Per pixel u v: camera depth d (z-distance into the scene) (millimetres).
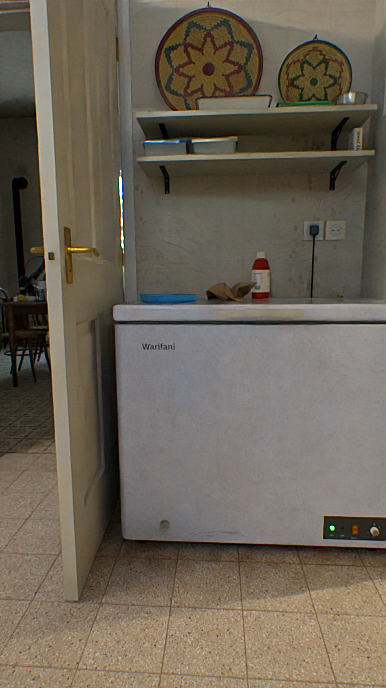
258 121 1627
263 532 1413
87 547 1311
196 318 1316
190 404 1362
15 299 3758
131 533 1446
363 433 1339
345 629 1116
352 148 1634
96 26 1455
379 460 1349
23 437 2513
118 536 1530
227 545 1474
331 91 1727
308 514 1393
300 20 1704
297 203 1811
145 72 1772
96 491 1423
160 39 1749
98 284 1457
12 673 997
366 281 1776
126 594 1246
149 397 1368
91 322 1406
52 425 2720
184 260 1880
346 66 1699
